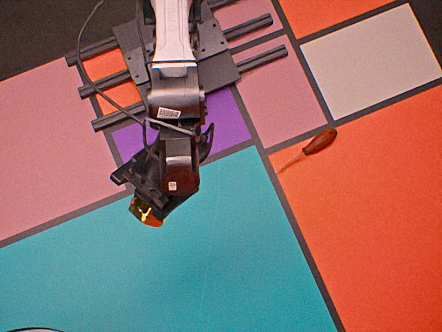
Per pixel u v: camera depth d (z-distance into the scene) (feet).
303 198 6.480
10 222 6.419
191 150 4.792
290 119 6.605
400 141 6.578
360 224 6.443
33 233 6.404
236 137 6.571
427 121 6.613
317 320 6.295
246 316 6.295
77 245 6.389
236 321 6.287
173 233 6.415
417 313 6.312
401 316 6.306
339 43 6.735
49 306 6.295
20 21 9.637
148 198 5.034
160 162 4.797
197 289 6.332
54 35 9.607
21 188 6.473
